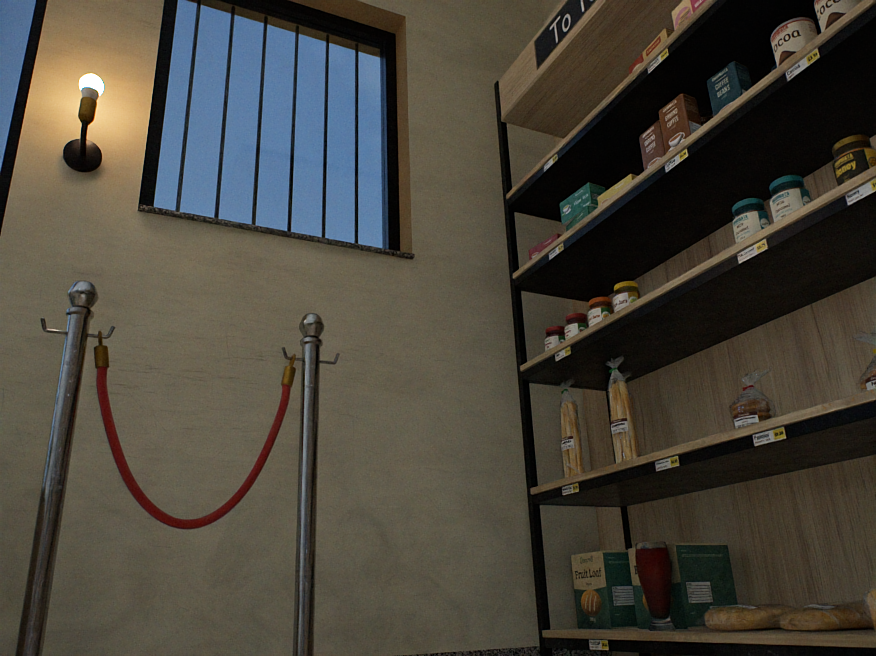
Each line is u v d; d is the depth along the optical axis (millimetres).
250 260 2172
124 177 2091
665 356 2051
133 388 1904
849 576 1555
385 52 2831
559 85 2387
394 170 2650
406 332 2321
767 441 1385
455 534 2156
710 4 1669
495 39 2981
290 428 2049
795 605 1662
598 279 2298
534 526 2057
